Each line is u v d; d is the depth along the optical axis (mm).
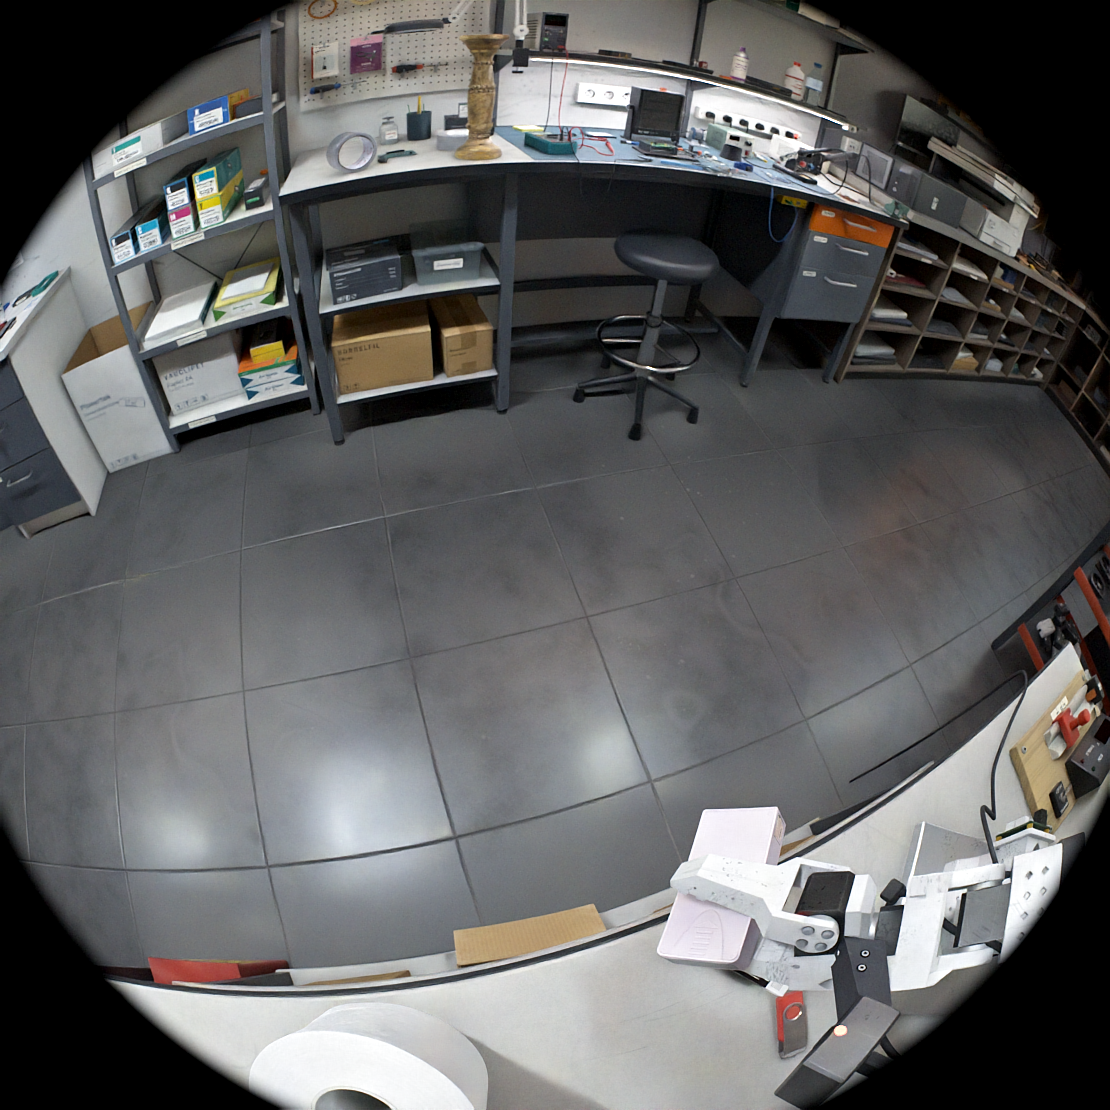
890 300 2176
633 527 1611
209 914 874
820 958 180
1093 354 2385
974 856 282
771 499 1727
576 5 1073
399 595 1424
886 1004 125
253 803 1062
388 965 780
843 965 163
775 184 1283
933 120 1421
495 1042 230
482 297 2038
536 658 1352
